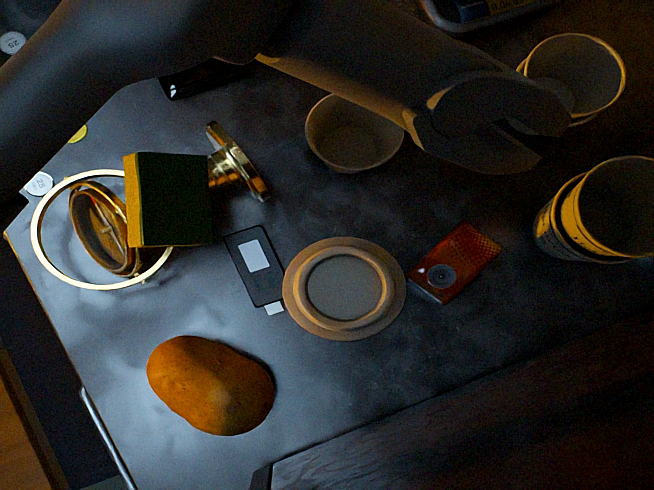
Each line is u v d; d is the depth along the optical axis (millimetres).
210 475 653
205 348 615
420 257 686
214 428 600
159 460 653
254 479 603
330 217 688
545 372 566
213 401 591
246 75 697
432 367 672
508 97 477
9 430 680
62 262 674
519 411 474
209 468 654
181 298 673
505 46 717
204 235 611
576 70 651
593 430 372
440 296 658
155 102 698
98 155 689
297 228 686
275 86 704
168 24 310
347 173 688
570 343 650
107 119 694
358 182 693
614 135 708
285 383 666
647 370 449
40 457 680
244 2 331
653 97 714
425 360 673
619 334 601
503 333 678
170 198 596
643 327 590
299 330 673
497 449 407
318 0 403
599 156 705
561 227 606
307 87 705
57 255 675
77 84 316
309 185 692
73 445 1277
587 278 688
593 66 633
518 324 680
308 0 411
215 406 591
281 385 665
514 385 564
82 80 317
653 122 711
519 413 469
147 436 656
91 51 314
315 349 671
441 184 696
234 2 323
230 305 674
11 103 310
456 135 481
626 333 593
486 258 660
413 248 687
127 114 695
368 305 574
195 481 652
